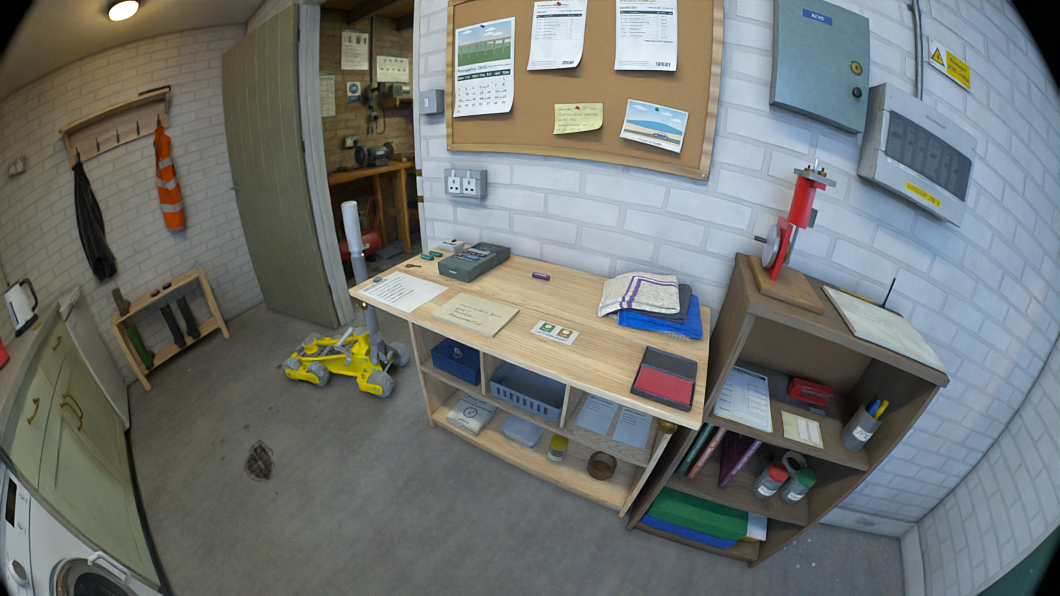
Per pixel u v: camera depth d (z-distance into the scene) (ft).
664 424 1.650
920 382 1.112
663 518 2.824
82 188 1.932
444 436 4.332
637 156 2.328
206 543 2.208
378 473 3.712
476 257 2.966
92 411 1.829
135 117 2.609
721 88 1.756
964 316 1.077
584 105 2.315
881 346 1.157
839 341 1.301
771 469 2.155
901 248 1.405
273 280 6.343
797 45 1.145
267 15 3.426
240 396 4.457
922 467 1.647
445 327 2.228
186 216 4.717
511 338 2.145
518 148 2.772
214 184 5.122
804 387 2.055
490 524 3.269
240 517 2.702
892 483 1.963
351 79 7.243
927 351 1.044
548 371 1.894
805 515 1.977
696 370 1.850
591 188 2.690
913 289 1.427
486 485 3.716
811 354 2.192
